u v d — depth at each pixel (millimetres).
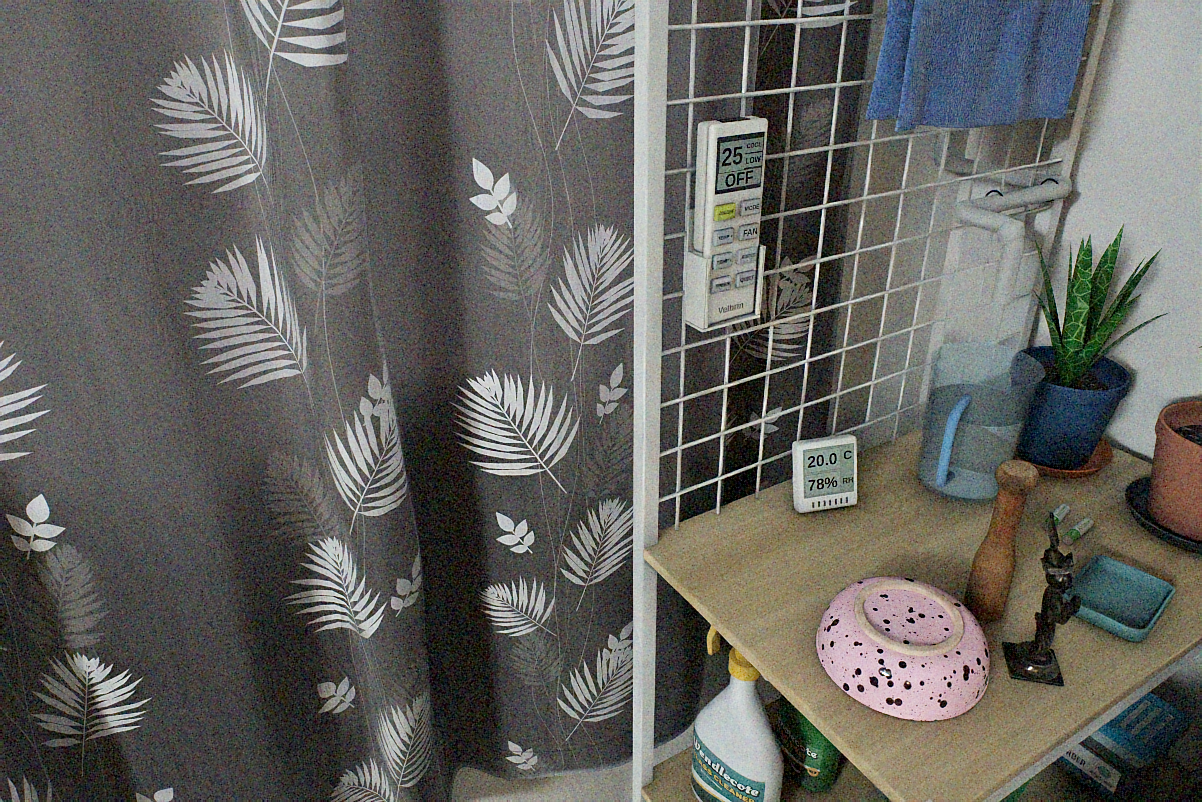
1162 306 889
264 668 713
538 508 793
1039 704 605
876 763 562
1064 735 582
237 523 645
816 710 603
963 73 657
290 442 669
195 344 572
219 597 658
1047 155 955
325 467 672
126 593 635
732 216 634
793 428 967
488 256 664
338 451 635
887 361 1135
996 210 809
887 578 670
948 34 637
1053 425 850
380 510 671
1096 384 869
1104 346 954
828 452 801
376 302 667
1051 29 703
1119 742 865
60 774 676
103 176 494
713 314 669
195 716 703
